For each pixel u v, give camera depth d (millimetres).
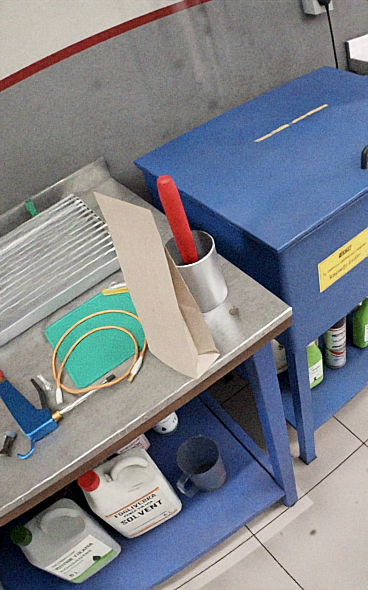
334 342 1329
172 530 1214
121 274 886
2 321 822
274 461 1110
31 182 1072
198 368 679
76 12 909
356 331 1399
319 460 1416
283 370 1456
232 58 1184
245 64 1215
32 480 624
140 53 1046
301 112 1094
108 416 672
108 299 844
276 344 1360
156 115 1160
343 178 866
